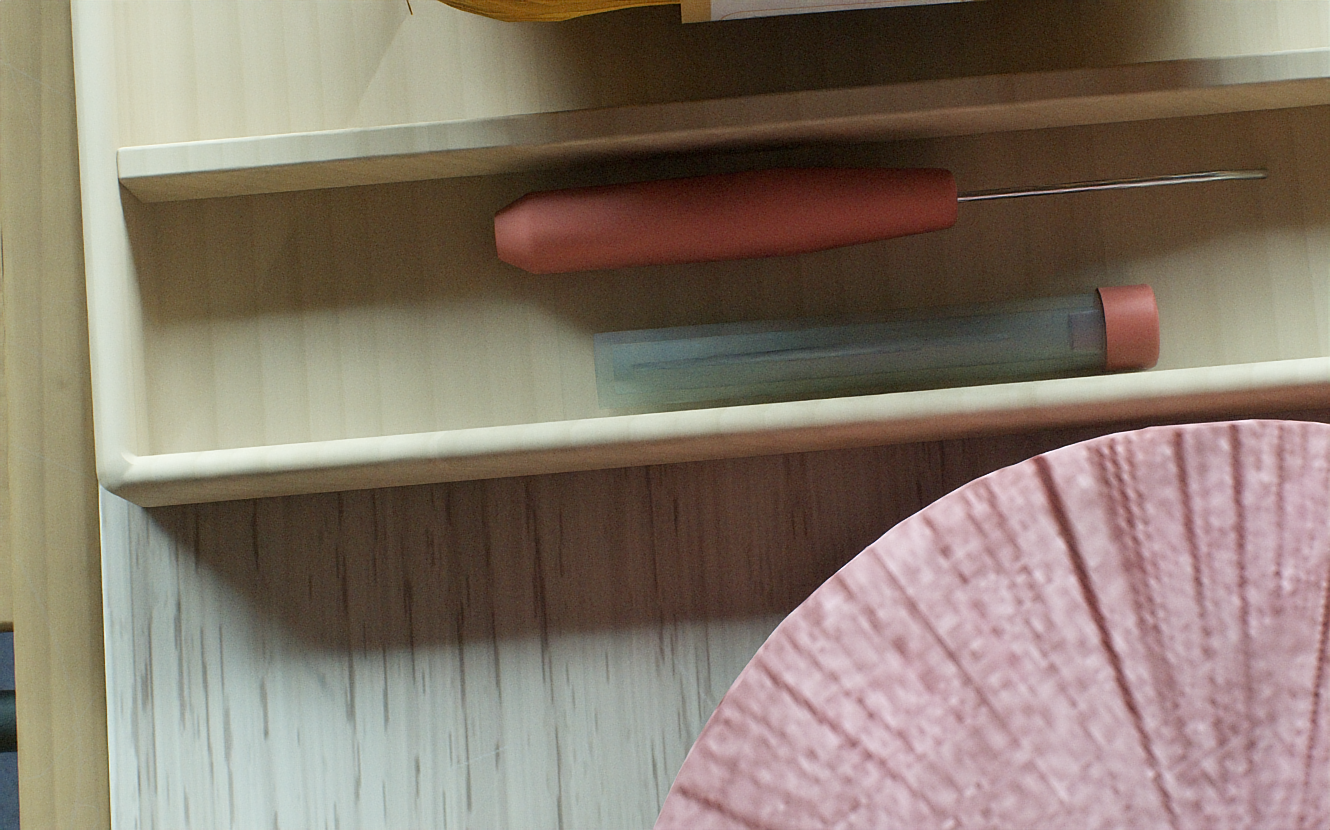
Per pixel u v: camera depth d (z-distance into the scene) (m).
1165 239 0.459
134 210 0.455
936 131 0.456
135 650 0.455
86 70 0.443
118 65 0.452
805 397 0.456
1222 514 0.373
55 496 0.458
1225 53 0.463
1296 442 0.374
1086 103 0.445
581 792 0.452
